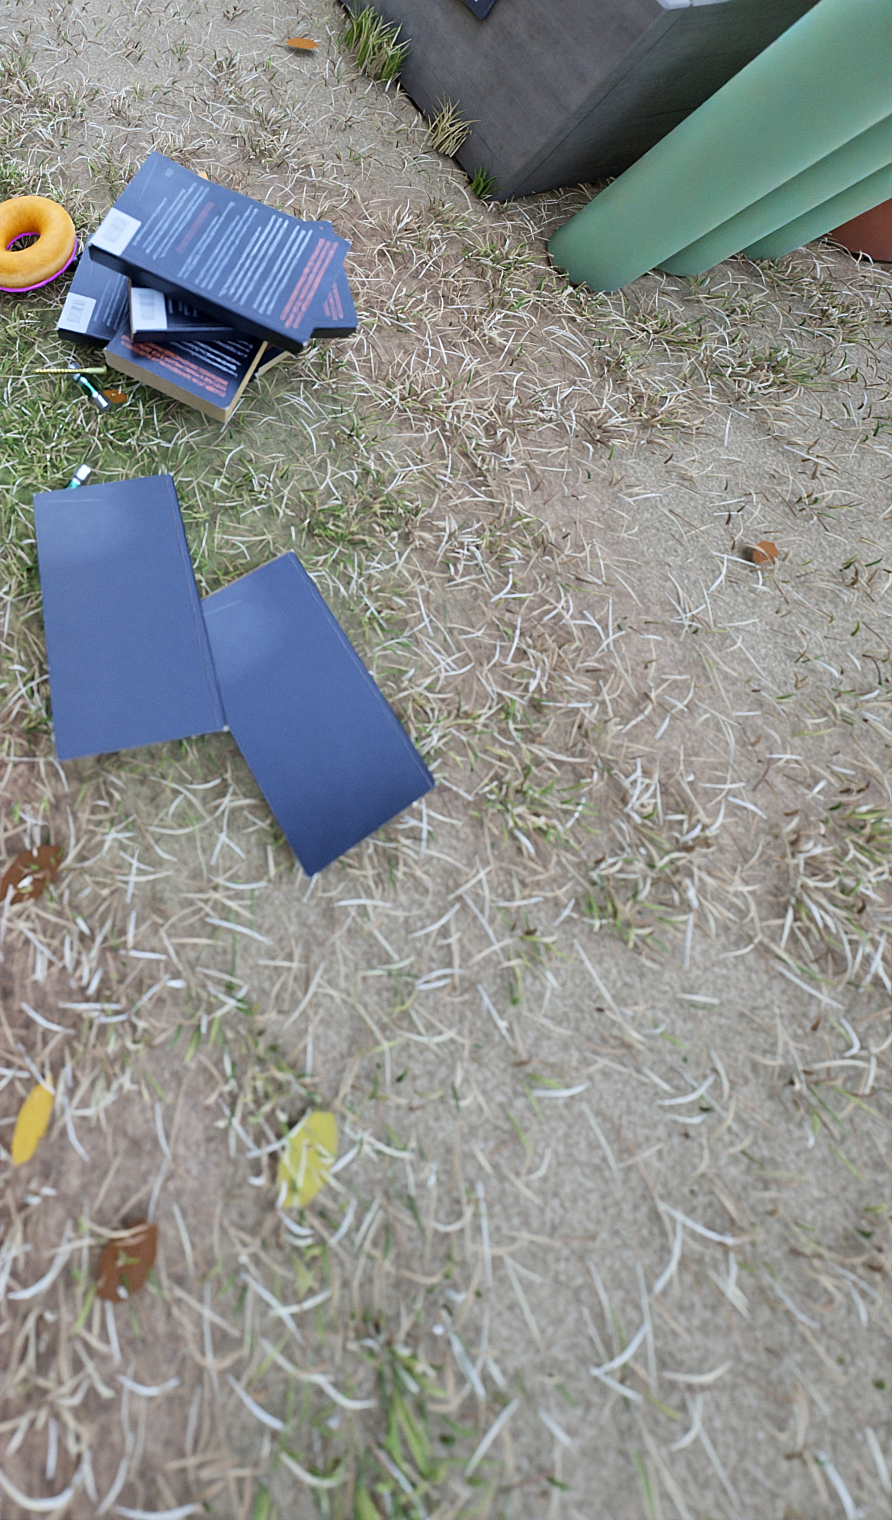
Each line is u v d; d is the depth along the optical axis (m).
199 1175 0.267
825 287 0.515
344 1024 0.292
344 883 0.317
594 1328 0.253
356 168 0.562
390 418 0.444
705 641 0.385
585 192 0.555
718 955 0.313
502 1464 0.230
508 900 0.318
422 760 0.321
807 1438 0.244
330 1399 0.241
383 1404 0.234
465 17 0.516
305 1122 0.270
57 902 0.306
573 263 0.497
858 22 0.307
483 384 0.462
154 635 0.319
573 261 0.496
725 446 0.450
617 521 0.418
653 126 0.498
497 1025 0.295
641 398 0.465
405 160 0.556
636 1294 0.258
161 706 0.302
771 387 0.464
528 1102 0.283
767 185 0.382
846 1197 0.275
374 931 0.301
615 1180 0.274
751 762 0.355
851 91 0.322
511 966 0.300
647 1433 0.242
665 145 0.414
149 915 0.300
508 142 0.506
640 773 0.341
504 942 0.305
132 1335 0.245
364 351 0.470
